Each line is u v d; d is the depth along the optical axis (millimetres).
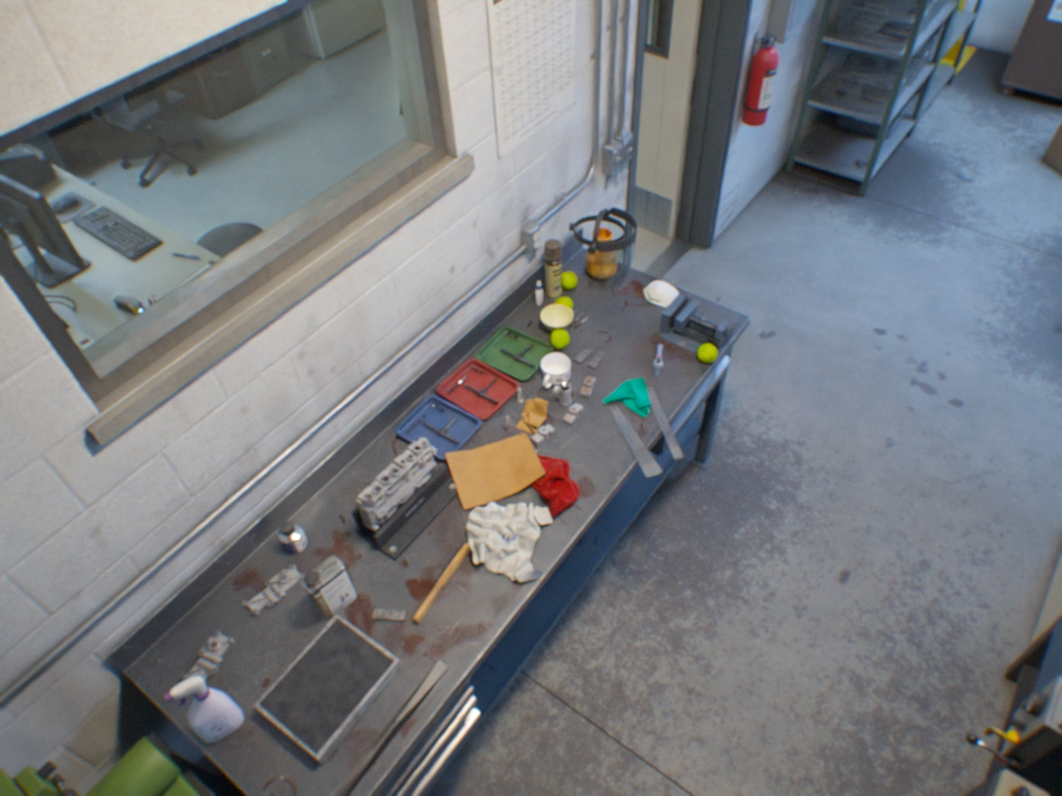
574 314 2935
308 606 2185
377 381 2474
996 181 4860
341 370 2304
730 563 3187
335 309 2167
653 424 2564
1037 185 4813
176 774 1853
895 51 4208
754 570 3161
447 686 2016
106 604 1939
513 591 2187
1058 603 2775
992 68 5810
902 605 3033
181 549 2082
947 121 5349
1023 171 4918
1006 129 5249
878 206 4744
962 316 4079
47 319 1555
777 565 3171
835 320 4102
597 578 3169
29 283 1495
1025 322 4029
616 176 3210
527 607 2862
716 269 4420
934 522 3271
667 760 2695
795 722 2760
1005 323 4031
